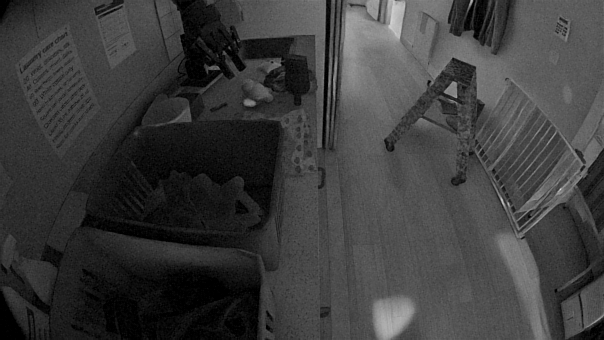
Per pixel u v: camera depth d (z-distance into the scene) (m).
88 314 0.276
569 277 0.960
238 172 0.513
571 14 0.704
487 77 1.835
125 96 0.636
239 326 0.308
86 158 0.472
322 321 1.058
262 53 1.358
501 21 1.403
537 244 1.235
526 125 1.387
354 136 2.066
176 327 0.226
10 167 0.197
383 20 4.924
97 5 0.412
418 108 1.575
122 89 0.616
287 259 0.425
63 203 0.368
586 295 0.593
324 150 1.942
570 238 1.192
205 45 0.421
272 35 1.318
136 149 0.433
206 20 0.392
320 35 1.324
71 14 0.323
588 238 1.064
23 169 0.242
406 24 3.688
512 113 1.494
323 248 1.360
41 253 0.262
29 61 0.222
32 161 0.274
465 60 2.165
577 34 0.714
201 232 0.270
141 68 0.705
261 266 0.244
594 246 0.959
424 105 1.541
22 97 0.225
